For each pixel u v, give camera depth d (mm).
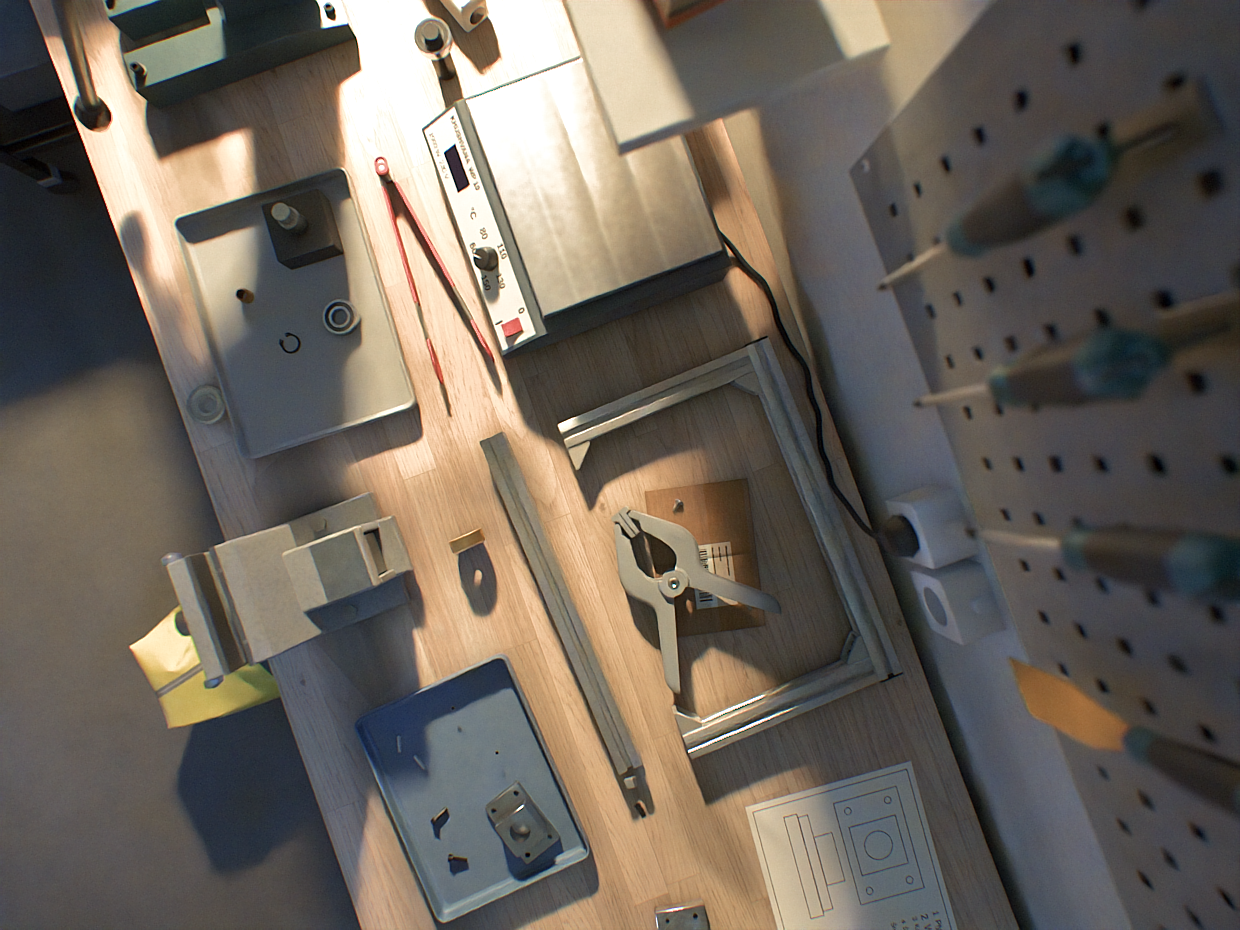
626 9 478
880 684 857
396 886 852
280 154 869
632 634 858
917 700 856
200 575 717
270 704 1731
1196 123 267
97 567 1737
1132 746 367
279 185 847
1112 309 339
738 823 853
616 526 834
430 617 858
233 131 870
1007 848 851
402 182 869
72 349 1748
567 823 851
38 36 1438
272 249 864
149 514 1740
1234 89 253
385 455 862
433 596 859
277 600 731
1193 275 292
